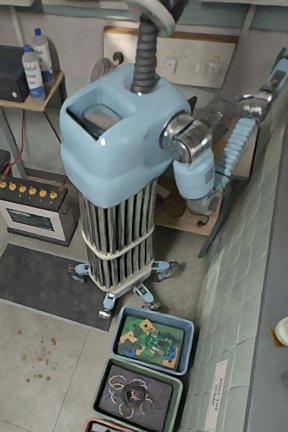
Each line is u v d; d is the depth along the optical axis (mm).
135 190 1002
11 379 1924
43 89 1520
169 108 820
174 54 1363
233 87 1452
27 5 1301
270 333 774
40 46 1434
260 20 1188
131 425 1362
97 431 1425
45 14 1438
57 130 2054
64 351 1966
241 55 1327
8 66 1519
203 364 1353
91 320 2033
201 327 1629
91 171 904
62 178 2504
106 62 963
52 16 1435
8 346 2015
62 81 1716
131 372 1523
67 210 2013
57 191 1945
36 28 1408
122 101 835
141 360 1542
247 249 1183
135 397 1458
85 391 1853
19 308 2120
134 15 742
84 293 2118
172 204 1996
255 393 721
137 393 1473
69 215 2154
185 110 849
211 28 1277
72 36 1485
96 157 839
